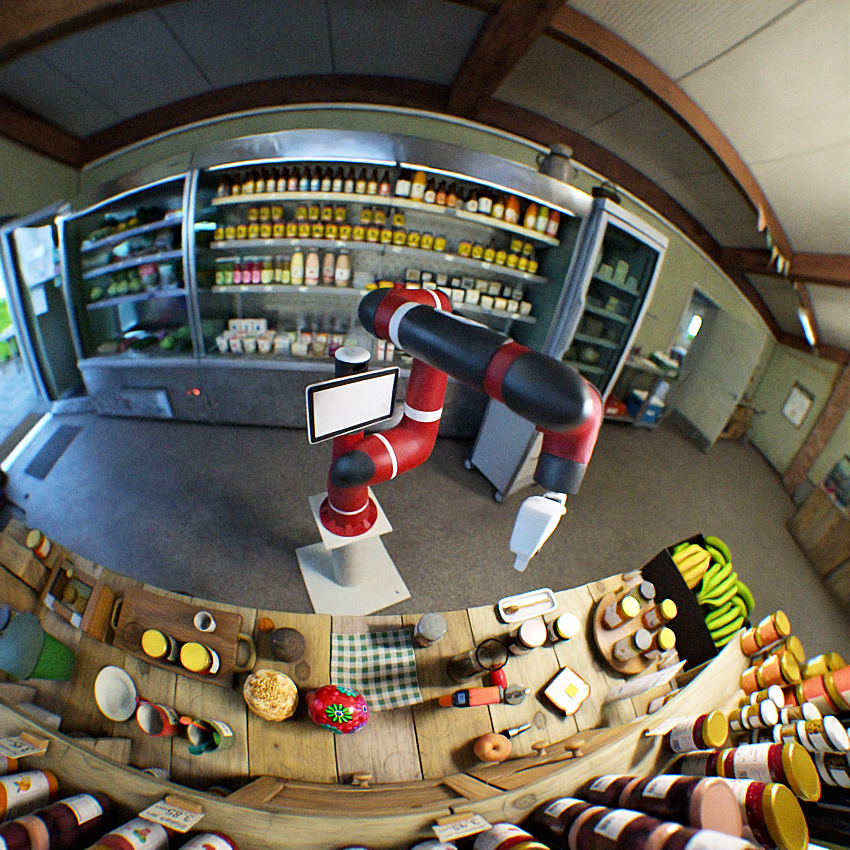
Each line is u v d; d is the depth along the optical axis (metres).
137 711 0.197
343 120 1.407
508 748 0.341
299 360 1.786
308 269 1.650
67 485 1.083
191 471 1.588
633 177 1.671
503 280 2.209
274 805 0.129
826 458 1.791
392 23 0.557
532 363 0.327
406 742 0.389
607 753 0.193
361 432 0.771
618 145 1.382
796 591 0.963
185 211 1.065
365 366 0.666
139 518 1.194
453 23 0.539
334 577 1.274
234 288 1.606
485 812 0.140
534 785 0.172
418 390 0.744
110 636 0.338
